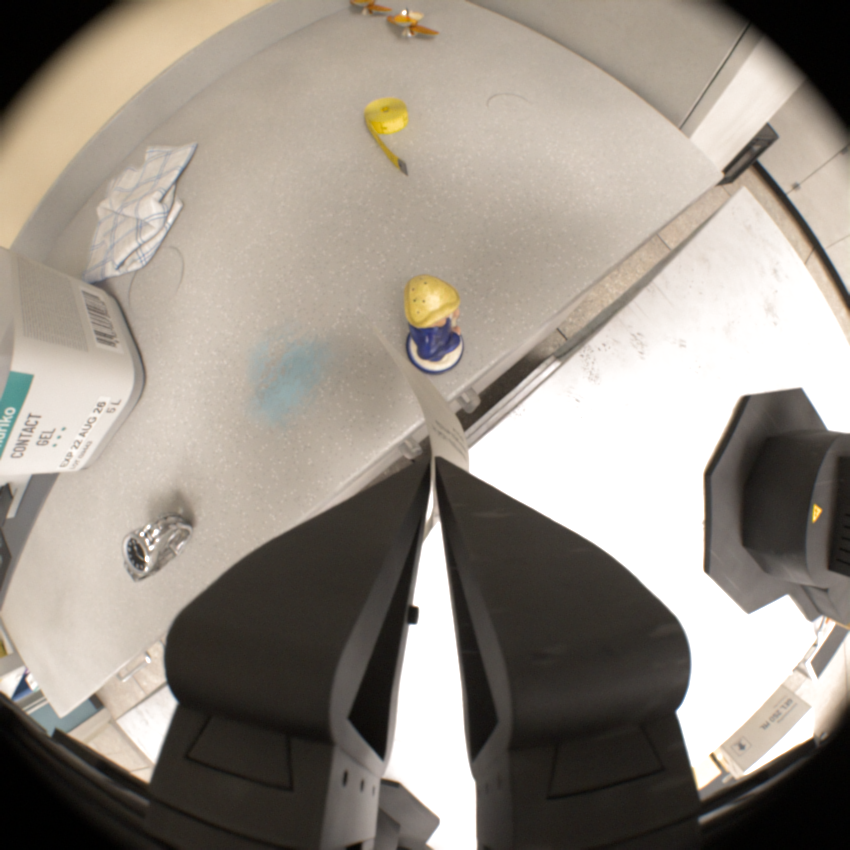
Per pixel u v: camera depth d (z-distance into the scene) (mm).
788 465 182
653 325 243
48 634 317
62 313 206
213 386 298
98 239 325
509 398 1028
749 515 213
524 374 1165
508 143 286
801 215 1006
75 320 220
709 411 236
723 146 440
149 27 184
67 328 206
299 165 302
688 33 156
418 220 289
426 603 249
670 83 234
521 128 286
